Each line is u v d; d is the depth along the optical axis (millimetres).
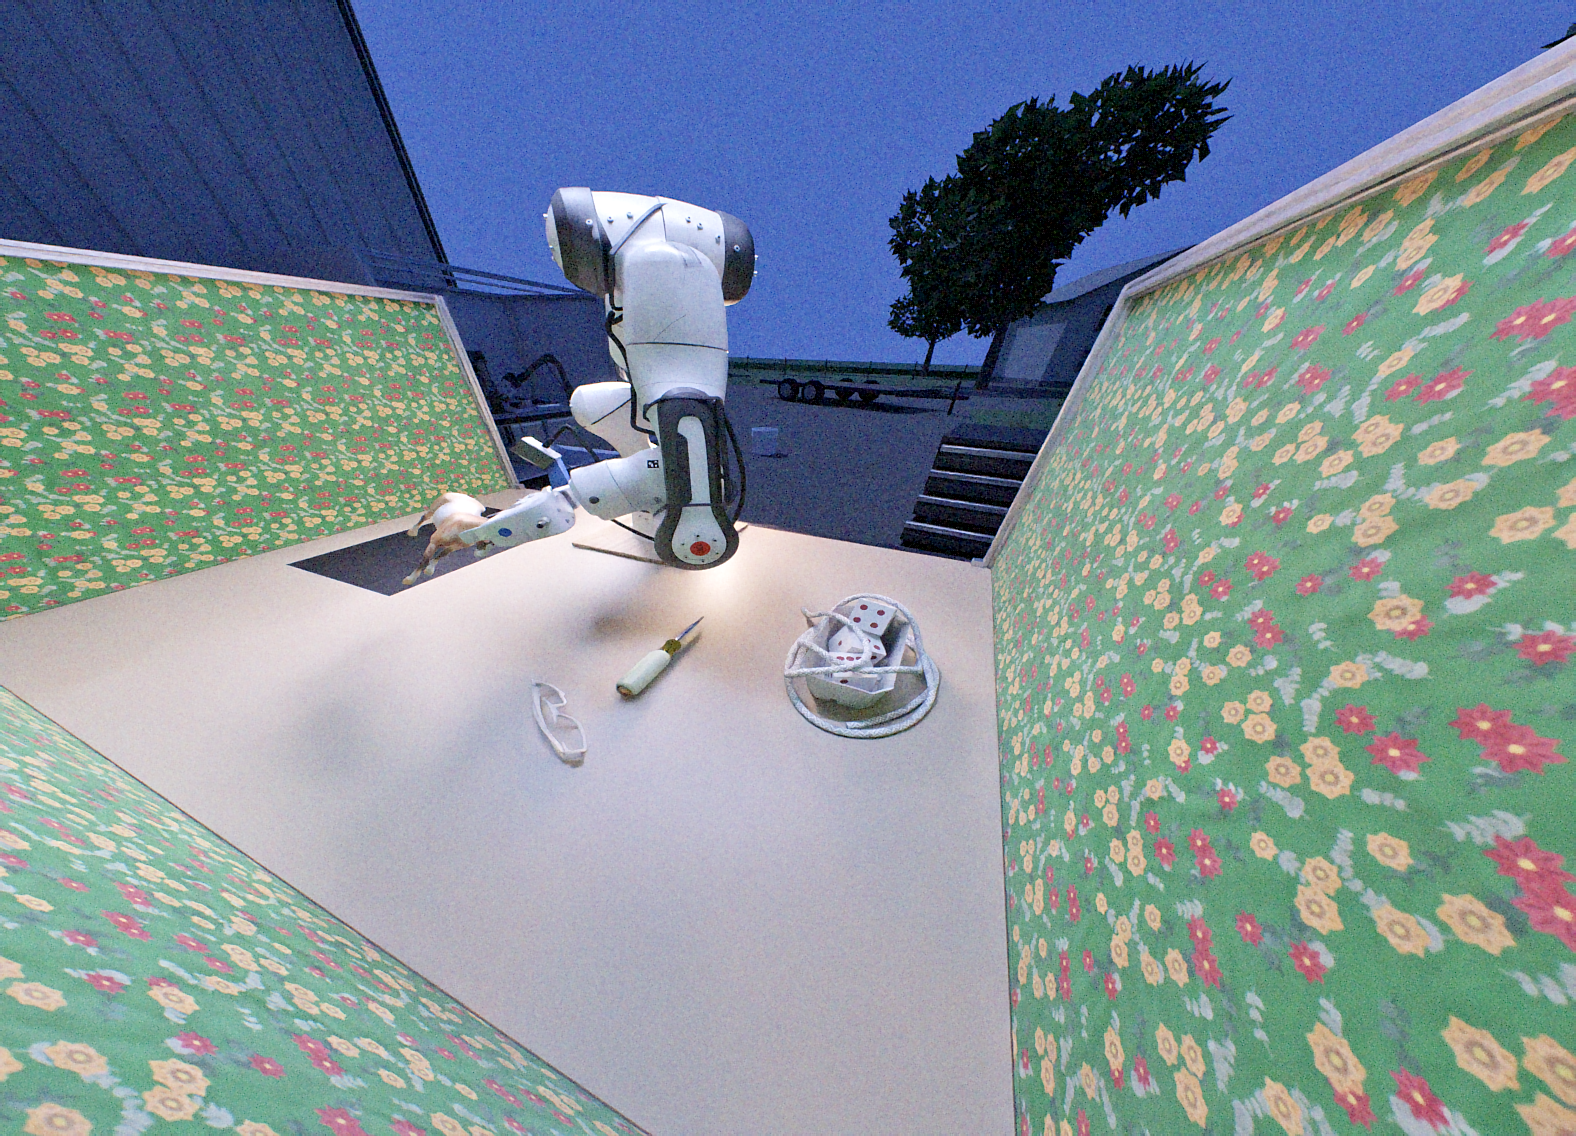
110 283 598
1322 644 164
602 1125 206
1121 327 569
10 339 549
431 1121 133
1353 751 141
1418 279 178
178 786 393
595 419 711
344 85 2530
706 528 471
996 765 442
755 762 436
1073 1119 198
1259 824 163
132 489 670
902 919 317
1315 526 184
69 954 117
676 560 486
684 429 428
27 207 1828
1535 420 126
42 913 128
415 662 557
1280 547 198
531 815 379
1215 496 257
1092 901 237
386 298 867
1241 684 193
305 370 799
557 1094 213
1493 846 105
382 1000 207
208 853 290
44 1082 79
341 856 344
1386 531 155
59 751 341
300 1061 127
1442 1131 98
